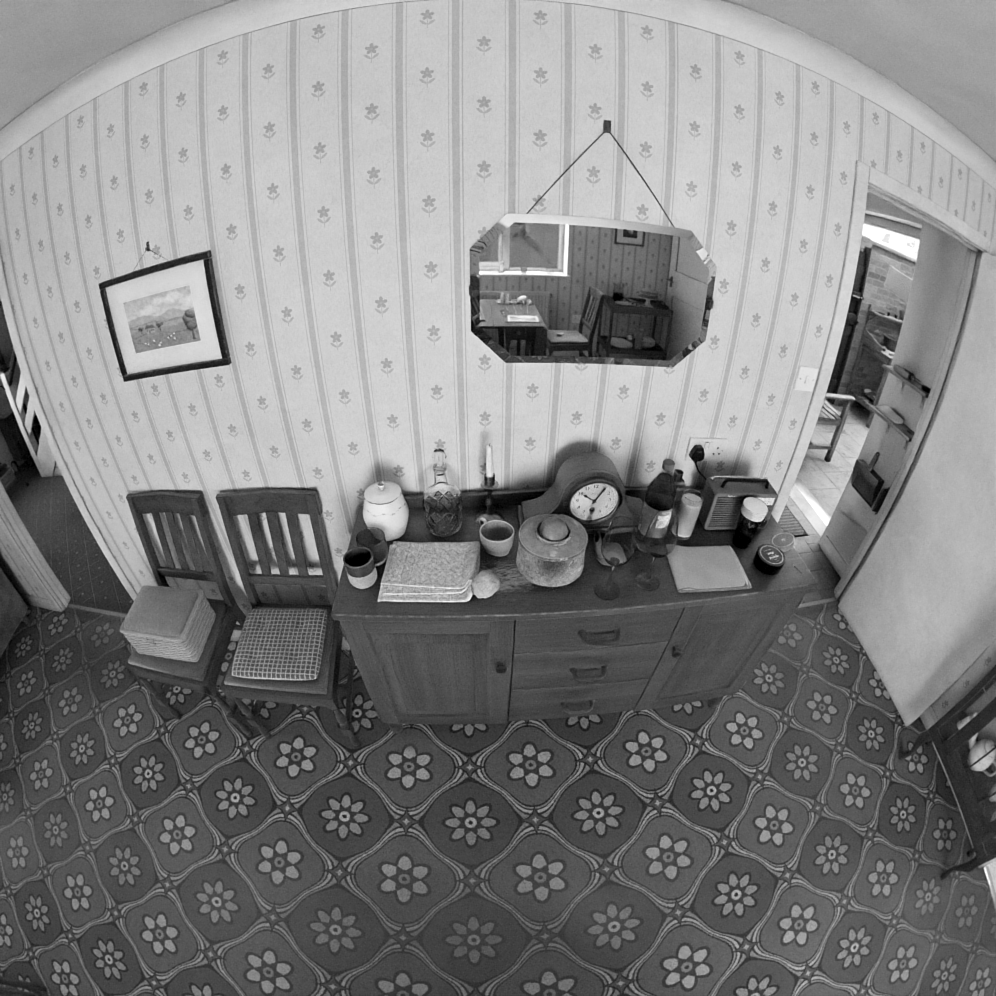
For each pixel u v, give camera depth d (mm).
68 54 376
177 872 986
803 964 664
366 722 1663
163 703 1448
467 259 1057
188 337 1100
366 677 1304
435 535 1349
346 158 880
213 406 1248
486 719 1489
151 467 1362
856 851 973
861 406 4263
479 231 1015
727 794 1336
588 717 1690
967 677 1133
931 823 916
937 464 1338
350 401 1273
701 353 1214
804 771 1340
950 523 1262
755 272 1061
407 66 747
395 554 1262
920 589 1423
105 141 704
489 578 1118
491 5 651
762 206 944
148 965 612
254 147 827
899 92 588
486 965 884
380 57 725
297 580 1541
